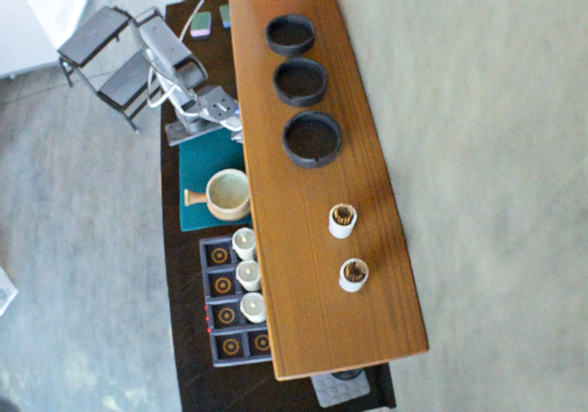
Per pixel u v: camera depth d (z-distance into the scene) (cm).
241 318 109.7
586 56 21.4
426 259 62.6
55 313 201.6
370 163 77.9
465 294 48.7
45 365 190.8
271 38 88.3
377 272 70.6
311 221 74.1
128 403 185.3
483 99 37.1
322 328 67.4
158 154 234.9
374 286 69.8
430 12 44.3
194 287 116.5
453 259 51.5
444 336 57.9
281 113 82.1
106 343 196.4
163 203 125.8
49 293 205.6
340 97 83.3
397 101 64.3
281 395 105.5
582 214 25.0
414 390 78.2
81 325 199.5
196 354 109.7
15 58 238.5
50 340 196.0
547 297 30.6
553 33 24.1
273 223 74.0
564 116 25.3
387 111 71.0
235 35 90.2
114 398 185.9
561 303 28.5
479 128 39.1
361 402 104.4
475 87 38.2
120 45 268.2
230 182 127.1
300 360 65.6
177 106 117.6
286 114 82.0
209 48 147.9
